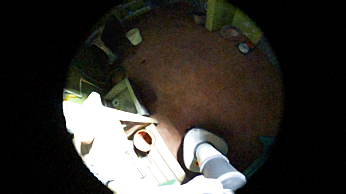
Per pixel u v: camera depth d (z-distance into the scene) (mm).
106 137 236
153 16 1748
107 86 1335
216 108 1035
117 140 308
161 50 1361
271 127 839
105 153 216
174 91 1155
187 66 1224
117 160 215
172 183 640
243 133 907
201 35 1361
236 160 830
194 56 1255
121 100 1162
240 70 1114
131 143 744
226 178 202
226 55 1202
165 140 1016
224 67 1155
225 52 1218
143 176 261
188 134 765
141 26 1669
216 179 217
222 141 704
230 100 1034
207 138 730
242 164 797
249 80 1060
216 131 968
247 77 1075
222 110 1019
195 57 1249
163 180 700
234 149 875
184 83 1165
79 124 184
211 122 1003
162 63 1288
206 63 1203
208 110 1043
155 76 1246
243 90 1040
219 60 1192
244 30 1219
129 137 855
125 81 1096
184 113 1070
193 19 1525
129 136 893
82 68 853
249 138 875
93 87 978
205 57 1230
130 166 272
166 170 729
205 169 342
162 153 780
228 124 967
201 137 740
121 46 1561
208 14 1093
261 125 882
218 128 974
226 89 1076
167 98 1143
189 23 1492
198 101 1085
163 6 1892
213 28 1309
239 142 887
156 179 714
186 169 893
